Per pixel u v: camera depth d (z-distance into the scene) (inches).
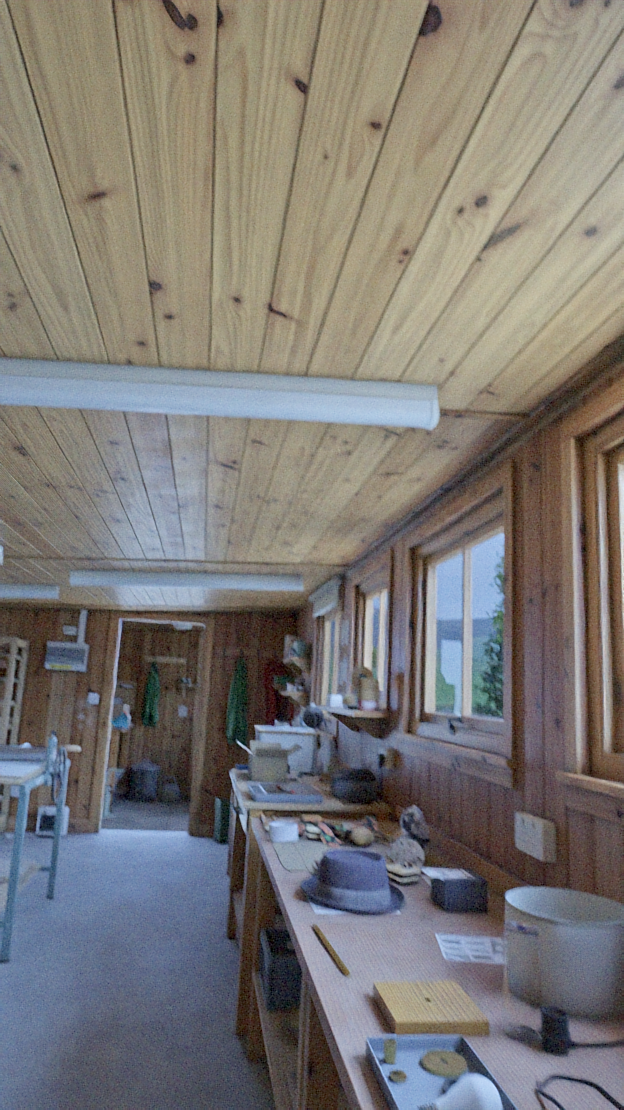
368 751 139.06
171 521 122.46
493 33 30.59
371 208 42.06
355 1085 35.98
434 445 83.74
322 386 65.18
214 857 223.02
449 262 47.46
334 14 29.75
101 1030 107.89
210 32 30.59
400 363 62.43
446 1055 38.80
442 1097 32.66
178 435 80.40
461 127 35.86
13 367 61.16
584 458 66.82
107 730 254.63
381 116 35.20
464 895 67.01
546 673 69.29
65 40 30.92
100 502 109.76
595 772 60.63
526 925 44.39
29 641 256.26
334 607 195.19
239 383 64.01
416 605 117.46
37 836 236.69
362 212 42.42
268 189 40.46
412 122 35.56
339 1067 39.06
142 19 29.96
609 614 62.08
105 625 261.34
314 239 45.04
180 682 349.09
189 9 29.52
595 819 58.65
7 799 243.13
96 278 49.33
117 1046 103.38
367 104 34.46
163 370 63.16
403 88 33.50
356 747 149.83
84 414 74.16
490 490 86.18
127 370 62.66
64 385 61.34
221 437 81.07
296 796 116.89
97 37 30.79
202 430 78.83
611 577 62.75
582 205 41.71
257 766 141.32
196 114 35.08
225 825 243.89
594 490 64.66
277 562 163.05
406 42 31.07
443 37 30.80
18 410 73.04
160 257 46.94
